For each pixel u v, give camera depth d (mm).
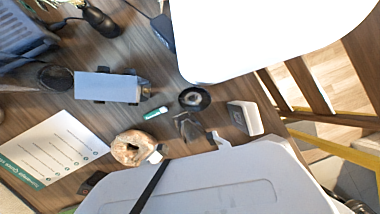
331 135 1112
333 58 1006
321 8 53
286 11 52
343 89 1051
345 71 1028
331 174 1175
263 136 267
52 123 238
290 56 58
